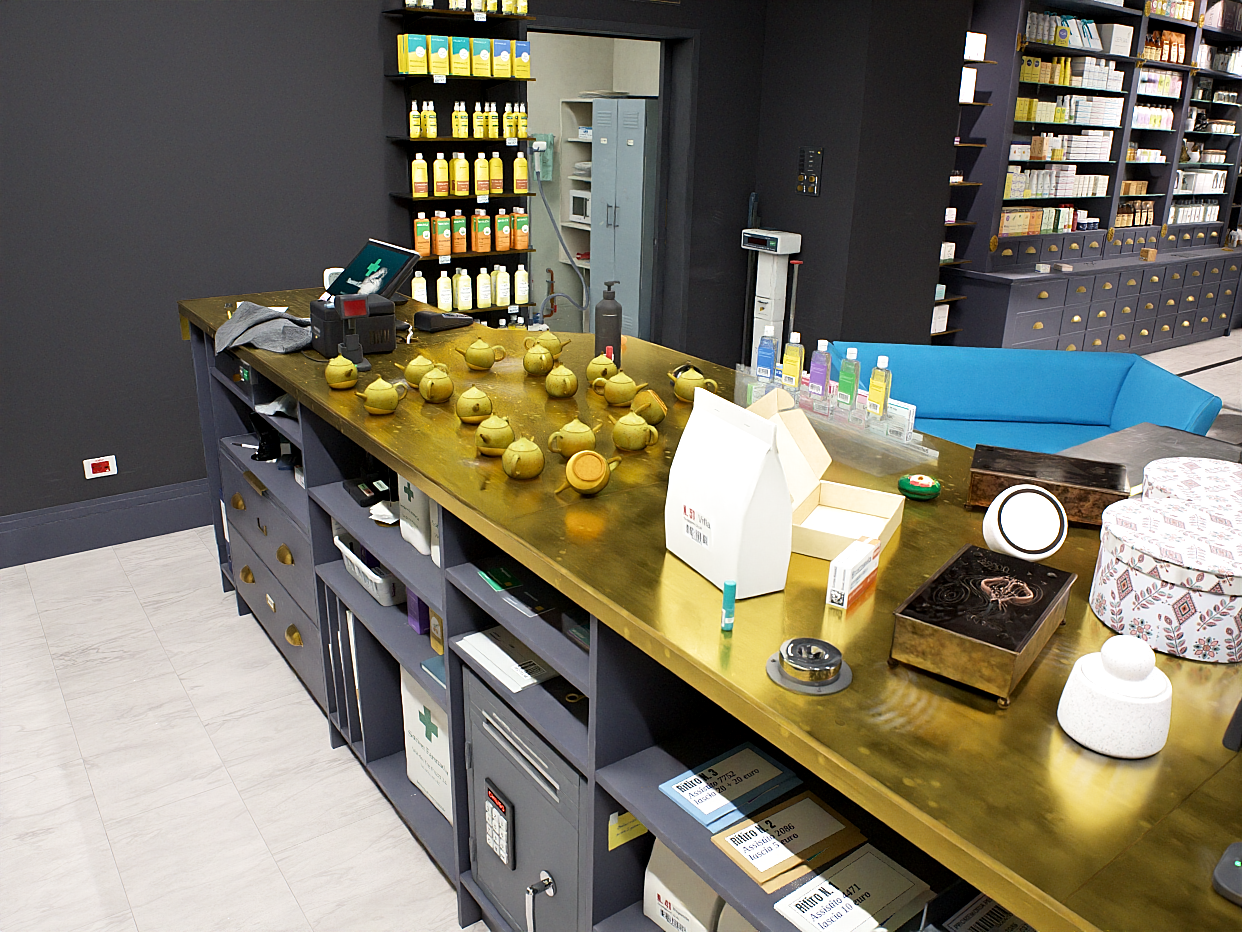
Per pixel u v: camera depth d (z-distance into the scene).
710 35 4.971
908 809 0.942
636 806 1.424
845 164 4.907
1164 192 7.624
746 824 1.383
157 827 2.402
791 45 5.041
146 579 3.664
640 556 1.465
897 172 5.042
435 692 2.004
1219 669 1.190
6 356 3.519
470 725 1.916
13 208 3.393
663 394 2.297
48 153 3.408
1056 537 1.410
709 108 5.106
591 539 1.518
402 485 2.124
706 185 5.246
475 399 2.023
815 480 1.644
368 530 2.225
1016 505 1.427
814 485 1.633
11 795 2.484
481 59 4.034
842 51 4.783
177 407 3.949
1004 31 5.959
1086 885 0.843
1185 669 1.189
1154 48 6.949
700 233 5.320
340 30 3.888
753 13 5.091
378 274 2.826
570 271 7.587
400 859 2.336
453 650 1.872
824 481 1.655
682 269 5.315
